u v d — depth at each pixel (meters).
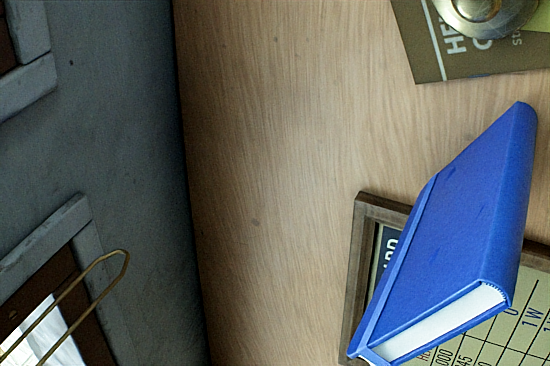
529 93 0.258
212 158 0.403
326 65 0.309
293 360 0.523
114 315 0.380
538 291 0.323
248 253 0.451
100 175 0.332
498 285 0.163
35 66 0.241
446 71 0.270
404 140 0.314
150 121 0.365
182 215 0.452
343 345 0.446
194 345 0.564
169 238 0.443
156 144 0.382
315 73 0.316
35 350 0.423
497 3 0.200
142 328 0.444
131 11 0.307
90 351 0.367
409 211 0.335
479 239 0.188
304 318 0.469
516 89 0.261
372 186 0.346
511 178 0.209
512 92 0.263
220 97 0.363
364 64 0.297
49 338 0.374
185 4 0.330
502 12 0.221
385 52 0.286
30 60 0.237
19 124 0.254
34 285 0.291
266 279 0.461
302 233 0.404
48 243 0.290
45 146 0.277
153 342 0.471
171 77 0.371
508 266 0.171
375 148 0.327
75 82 0.283
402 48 0.280
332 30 0.294
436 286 0.194
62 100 0.278
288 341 0.505
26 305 0.289
